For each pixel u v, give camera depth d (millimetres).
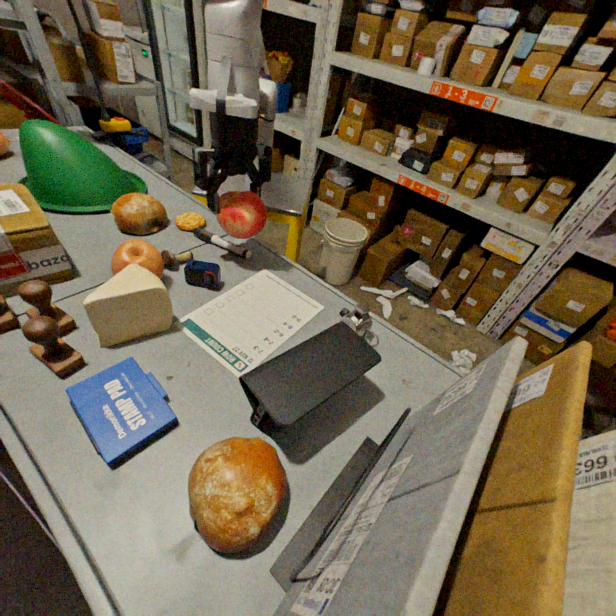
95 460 340
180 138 3101
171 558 293
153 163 1763
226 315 518
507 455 222
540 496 171
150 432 353
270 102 980
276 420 321
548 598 132
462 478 168
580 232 1459
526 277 1680
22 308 468
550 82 1450
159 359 441
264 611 278
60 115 1049
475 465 175
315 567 266
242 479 291
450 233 1933
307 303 569
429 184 1810
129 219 611
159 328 470
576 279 1550
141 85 1460
